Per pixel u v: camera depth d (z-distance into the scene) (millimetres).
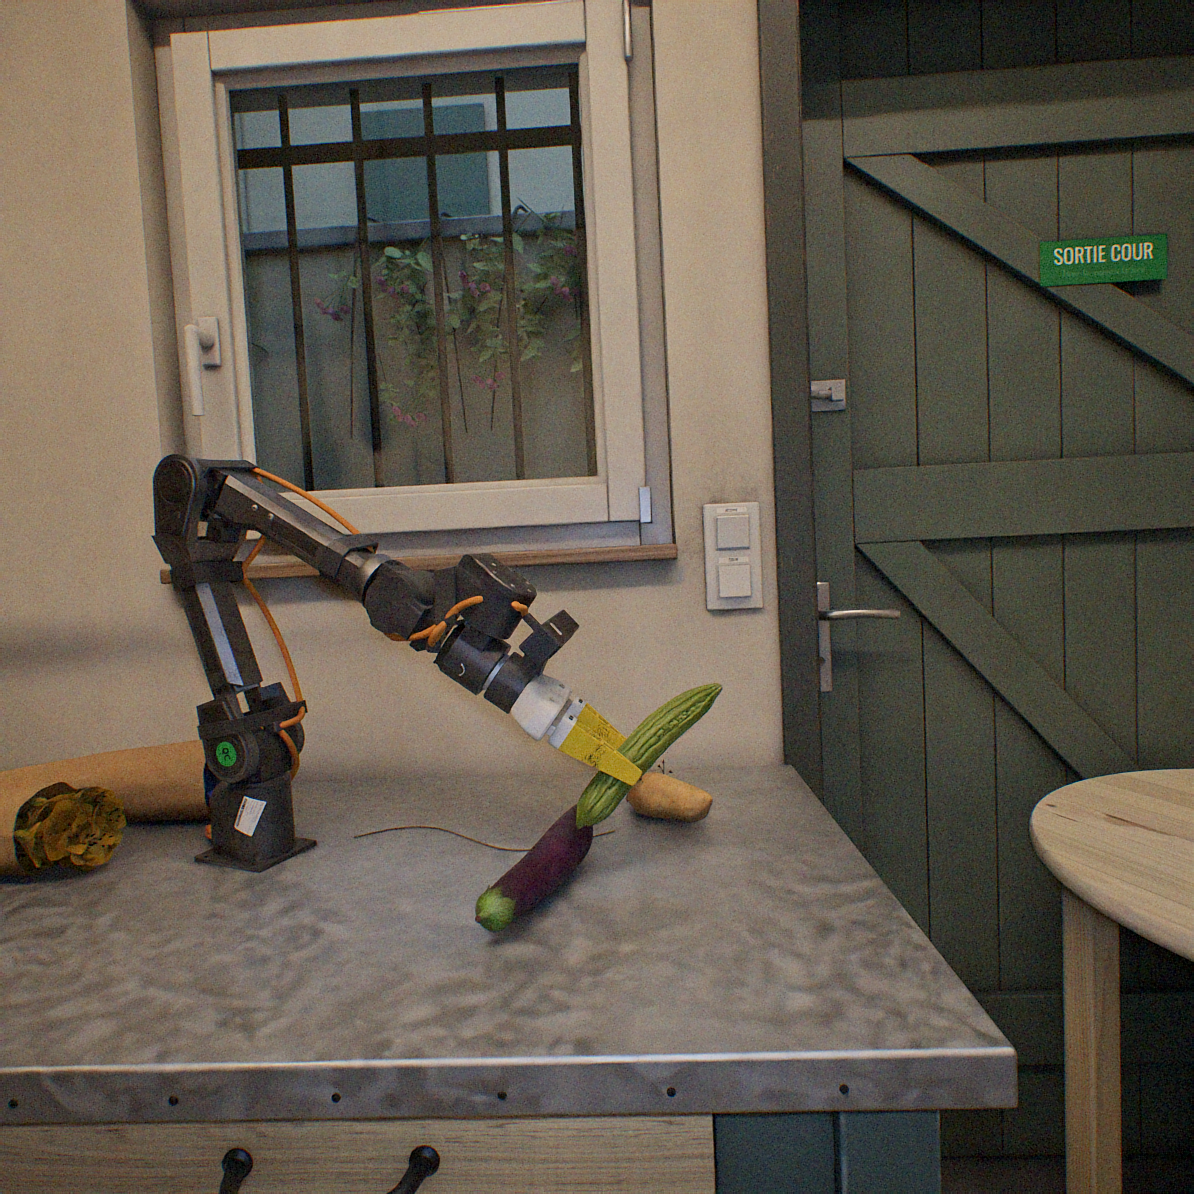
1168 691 1325
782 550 1056
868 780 1356
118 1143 508
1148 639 1321
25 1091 476
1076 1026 1033
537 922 636
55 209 1085
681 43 1036
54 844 764
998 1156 1392
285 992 549
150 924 667
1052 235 1289
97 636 1119
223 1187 479
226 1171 492
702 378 1061
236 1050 484
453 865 765
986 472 1297
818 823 832
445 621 695
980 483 1298
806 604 1059
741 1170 508
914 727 1347
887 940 580
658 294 1115
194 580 787
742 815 868
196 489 764
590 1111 462
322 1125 501
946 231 1293
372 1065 466
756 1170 507
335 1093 467
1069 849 967
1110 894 842
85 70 1072
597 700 1093
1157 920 781
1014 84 1258
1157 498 1287
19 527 1114
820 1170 505
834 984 525
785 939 589
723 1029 482
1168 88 1249
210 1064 473
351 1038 491
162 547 793
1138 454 1304
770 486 1065
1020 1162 1377
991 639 1313
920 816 1356
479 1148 498
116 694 1123
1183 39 1262
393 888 717
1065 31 1269
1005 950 1364
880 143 1273
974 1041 458
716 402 1062
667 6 1034
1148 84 1250
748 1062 456
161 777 911
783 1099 456
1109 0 1263
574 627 749
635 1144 493
